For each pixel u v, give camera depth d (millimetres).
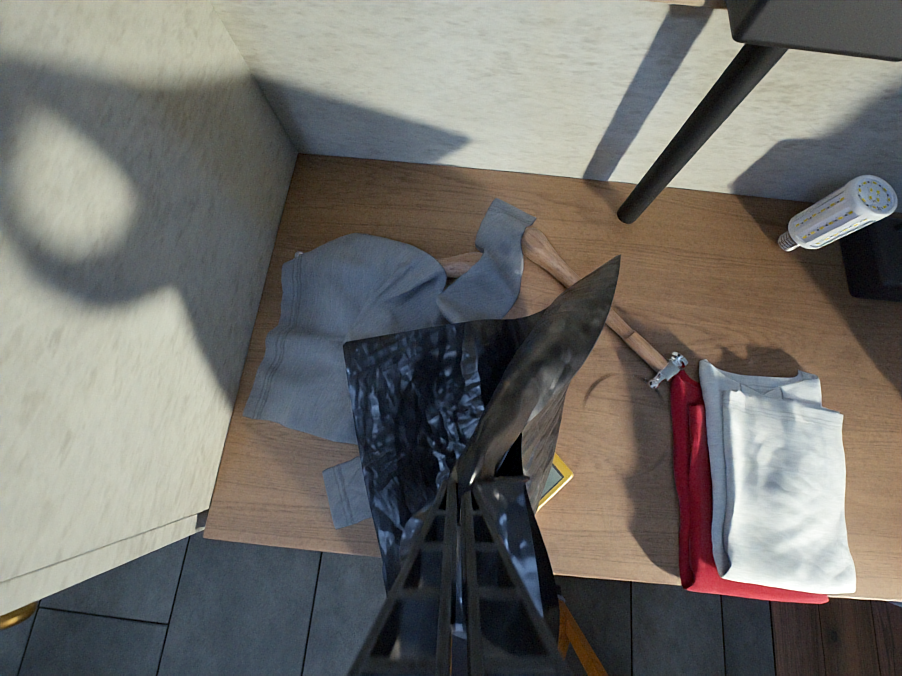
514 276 438
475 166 478
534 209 465
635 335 403
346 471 378
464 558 85
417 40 323
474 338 375
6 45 176
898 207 469
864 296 430
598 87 351
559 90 358
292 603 1117
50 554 220
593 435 394
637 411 402
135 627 1090
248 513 368
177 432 318
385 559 358
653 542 368
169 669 1065
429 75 356
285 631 1097
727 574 334
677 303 436
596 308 285
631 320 429
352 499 371
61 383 219
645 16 286
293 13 309
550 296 435
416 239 451
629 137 406
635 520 373
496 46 322
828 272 451
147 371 281
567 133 410
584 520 372
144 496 288
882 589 360
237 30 327
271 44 338
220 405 374
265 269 434
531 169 473
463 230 456
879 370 419
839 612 1134
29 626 1083
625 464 387
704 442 379
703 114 303
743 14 200
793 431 376
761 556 340
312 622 1105
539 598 135
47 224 203
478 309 425
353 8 301
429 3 292
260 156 401
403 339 367
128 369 264
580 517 373
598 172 467
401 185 471
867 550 369
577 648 840
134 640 1081
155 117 266
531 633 67
